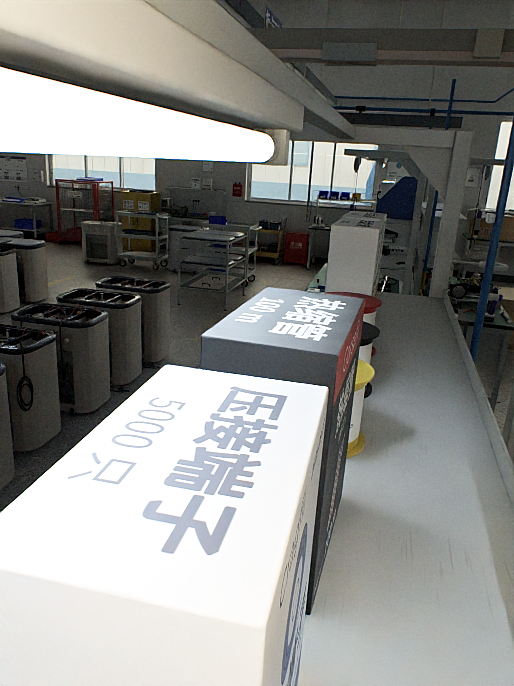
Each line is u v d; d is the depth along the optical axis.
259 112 0.425
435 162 1.329
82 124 0.213
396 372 0.873
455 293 4.446
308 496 0.231
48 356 3.379
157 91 0.286
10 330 3.531
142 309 4.772
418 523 0.504
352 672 0.353
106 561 0.154
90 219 11.223
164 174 10.569
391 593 0.420
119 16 0.209
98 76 0.241
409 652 0.369
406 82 9.109
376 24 8.968
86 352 3.770
